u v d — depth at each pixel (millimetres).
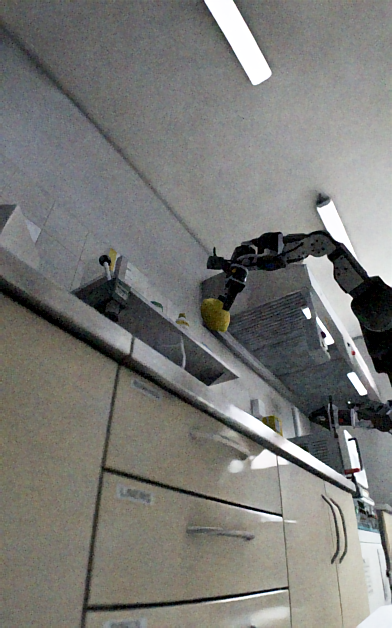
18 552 287
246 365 2699
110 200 1884
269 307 2185
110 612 336
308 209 2478
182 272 2318
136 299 1285
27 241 564
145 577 392
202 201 2435
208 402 618
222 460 628
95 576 340
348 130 2011
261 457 767
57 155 1625
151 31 1617
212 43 1663
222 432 662
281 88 1836
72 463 371
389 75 1744
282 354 2650
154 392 531
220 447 638
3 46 1518
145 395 512
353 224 2575
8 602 260
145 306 1318
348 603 928
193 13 1552
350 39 1617
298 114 1948
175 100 1898
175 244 2372
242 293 2233
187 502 507
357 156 2143
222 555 530
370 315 862
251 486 685
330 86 1814
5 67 1490
